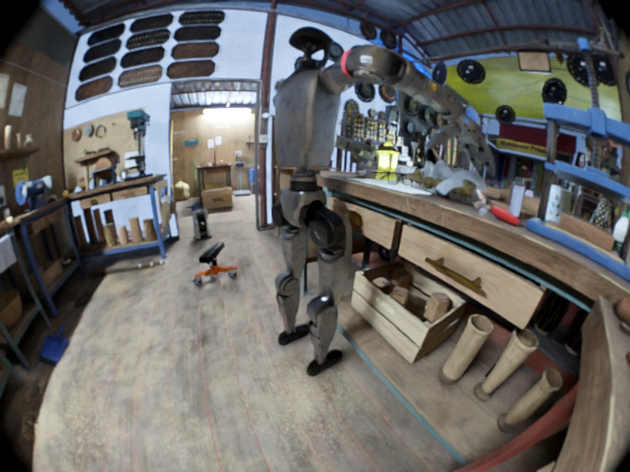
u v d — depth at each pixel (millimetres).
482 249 342
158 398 572
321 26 1866
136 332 869
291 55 1928
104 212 1451
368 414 650
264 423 596
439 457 425
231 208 3642
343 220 608
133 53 1034
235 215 3200
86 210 1306
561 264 172
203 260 1318
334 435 570
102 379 516
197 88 2993
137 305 1076
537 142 2967
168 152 1787
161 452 362
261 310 1229
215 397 663
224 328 1051
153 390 597
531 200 460
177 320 1041
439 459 417
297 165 566
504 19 992
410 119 3017
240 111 4511
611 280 88
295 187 624
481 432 369
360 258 1970
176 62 1361
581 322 444
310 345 1002
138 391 560
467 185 406
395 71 290
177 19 1094
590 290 123
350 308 1030
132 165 1575
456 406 492
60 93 622
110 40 761
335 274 661
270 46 1757
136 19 783
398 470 414
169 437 433
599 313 81
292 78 485
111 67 961
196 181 4587
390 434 558
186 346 882
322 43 458
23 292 461
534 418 317
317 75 442
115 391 501
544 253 199
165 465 321
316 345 768
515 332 427
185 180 4526
